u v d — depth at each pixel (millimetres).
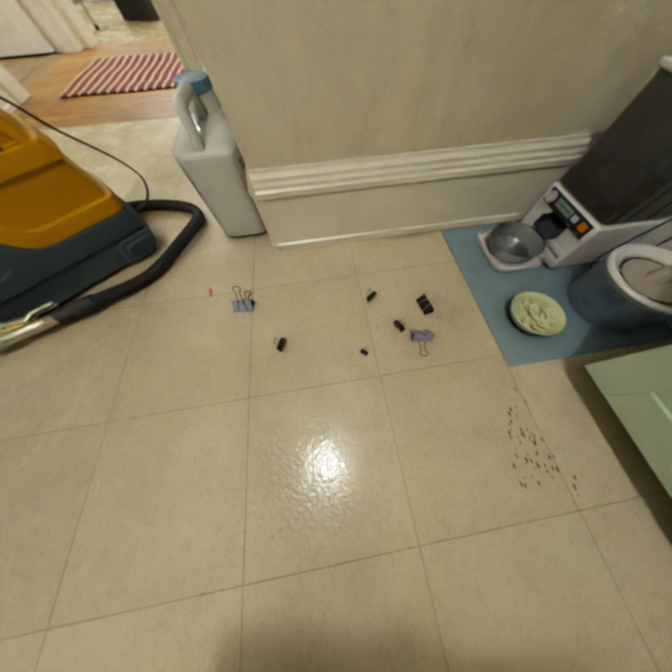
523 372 459
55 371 472
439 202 566
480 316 519
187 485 379
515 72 370
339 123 394
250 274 583
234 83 329
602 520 352
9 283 451
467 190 547
